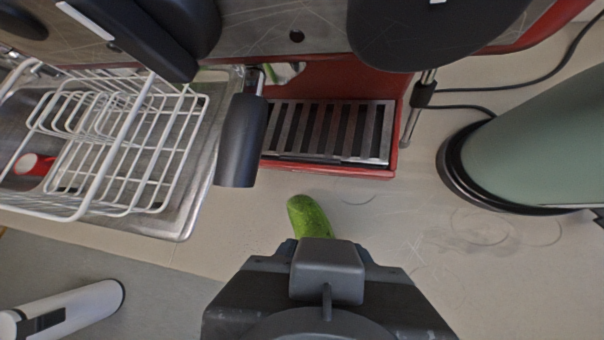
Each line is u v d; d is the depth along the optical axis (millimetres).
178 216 312
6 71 1311
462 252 228
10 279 1418
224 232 291
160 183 317
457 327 209
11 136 543
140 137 388
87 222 341
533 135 139
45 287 1341
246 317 75
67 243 1420
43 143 597
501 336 200
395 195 261
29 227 368
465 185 236
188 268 285
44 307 934
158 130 387
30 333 822
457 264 225
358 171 237
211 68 404
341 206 270
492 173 185
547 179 144
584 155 116
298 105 303
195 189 321
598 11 270
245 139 110
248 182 115
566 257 209
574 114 115
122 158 349
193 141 361
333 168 245
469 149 211
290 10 52
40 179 590
